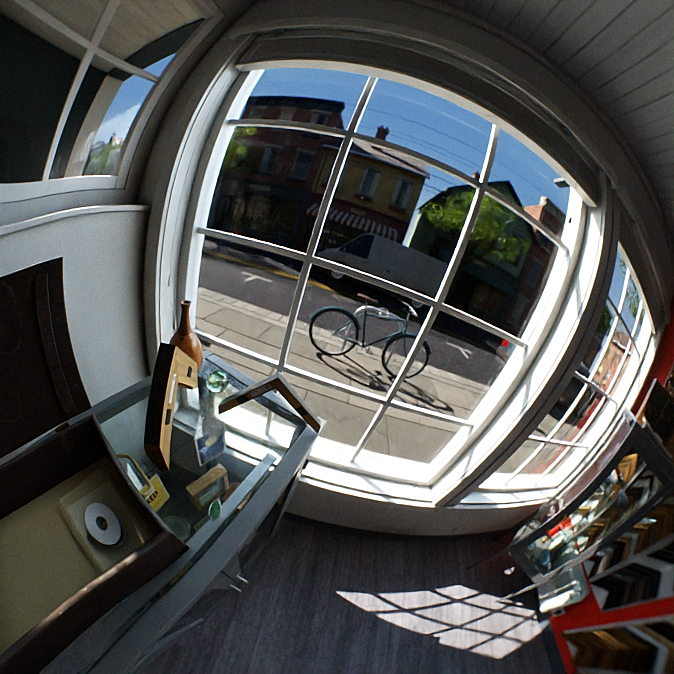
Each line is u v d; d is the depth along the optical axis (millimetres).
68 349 167
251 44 259
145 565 92
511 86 225
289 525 1079
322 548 989
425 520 981
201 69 285
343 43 267
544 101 168
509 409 693
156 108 309
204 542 212
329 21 162
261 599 578
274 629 391
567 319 517
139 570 80
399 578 842
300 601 627
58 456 117
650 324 369
